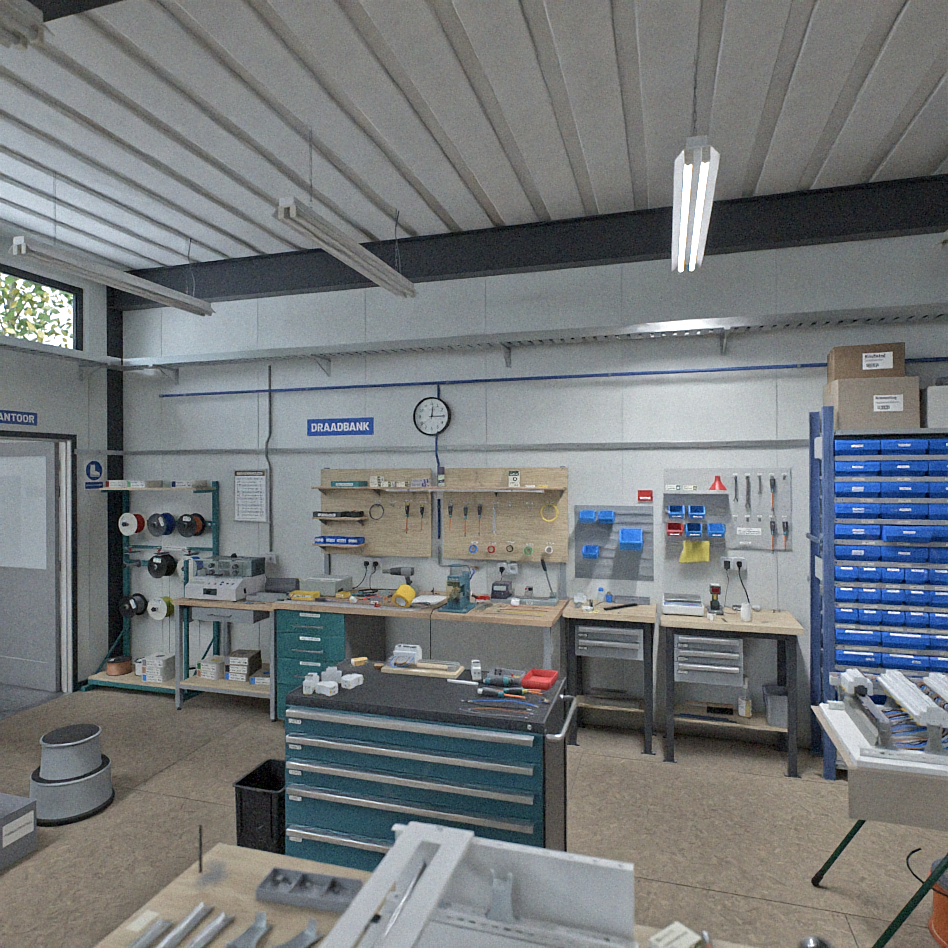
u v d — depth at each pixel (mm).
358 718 2563
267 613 4952
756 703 4359
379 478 4997
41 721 4784
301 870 1587
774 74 2962
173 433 5762
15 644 5588
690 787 3745
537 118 3266
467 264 4851
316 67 2894
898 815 2183
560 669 4685
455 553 4929
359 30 2652
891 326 4123
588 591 4688
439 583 5025
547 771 2474
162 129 3392
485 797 2403
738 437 4390
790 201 4205
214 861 1625
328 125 3322
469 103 3129
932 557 3662
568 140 3547
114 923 2641
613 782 3809
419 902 1183
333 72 2880
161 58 2776
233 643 5580
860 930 2580
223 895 1495
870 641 3777
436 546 5031
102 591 5700
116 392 5851
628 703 4389
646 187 4144
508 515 4807
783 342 4307
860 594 3774
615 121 3297
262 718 4821
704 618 4063
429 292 5045
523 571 4829
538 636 4796
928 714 2233
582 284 4697
